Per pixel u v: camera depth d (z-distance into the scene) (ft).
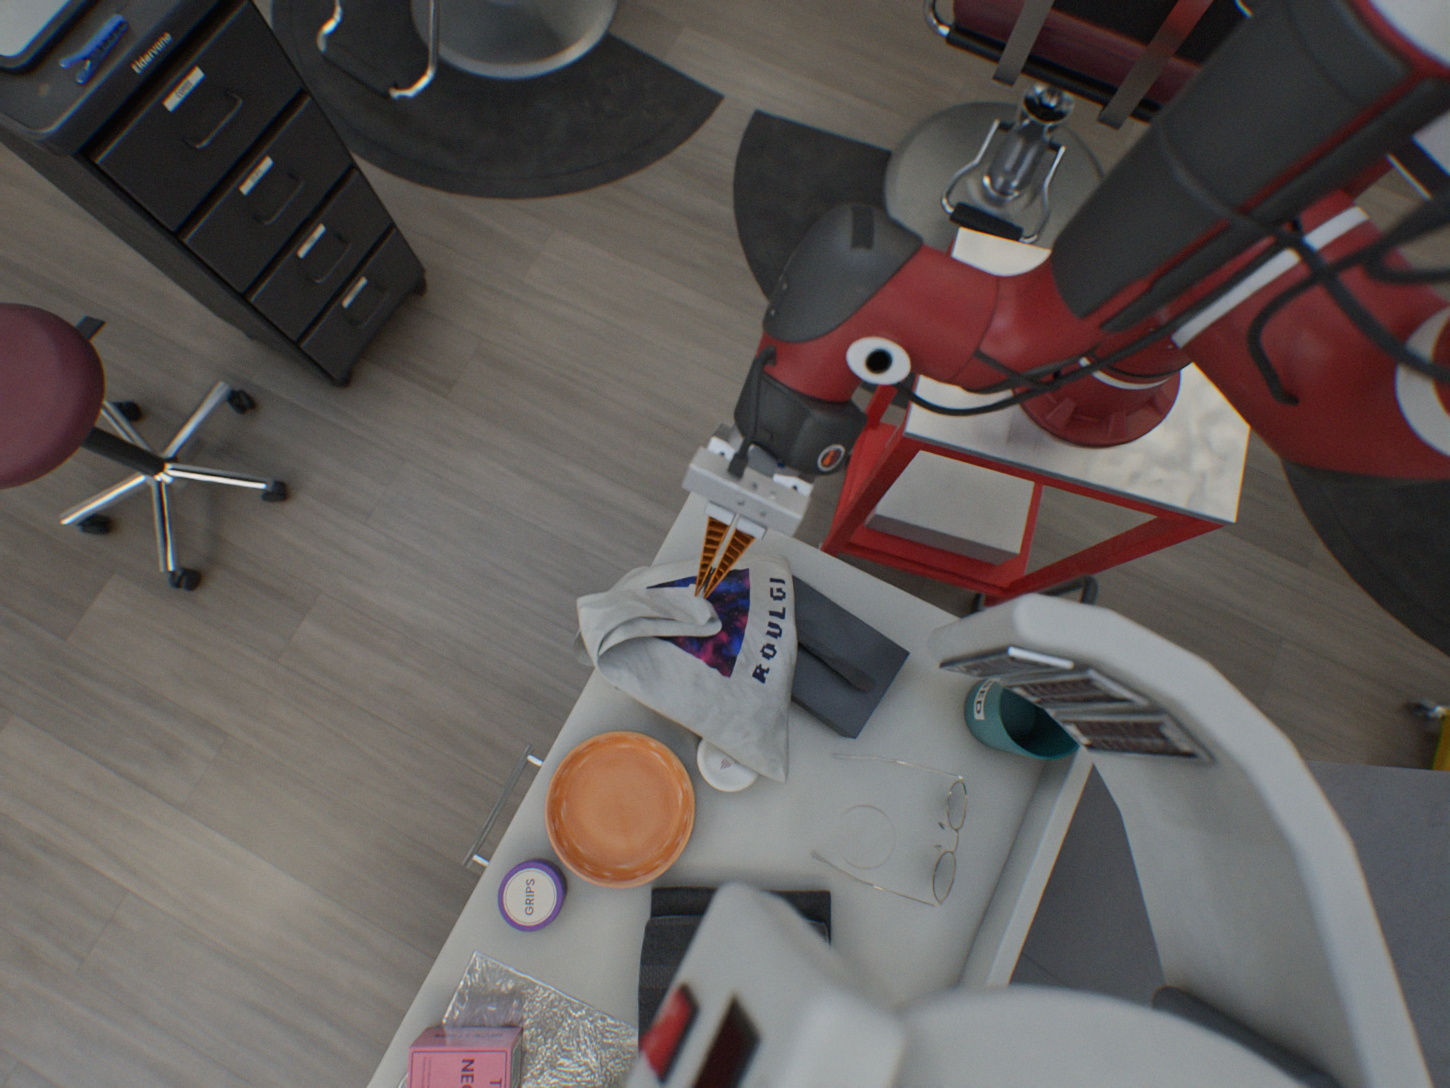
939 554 4.746
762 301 5.969
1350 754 5.157
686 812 2.538
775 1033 0.788
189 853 5.036
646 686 2.091
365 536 5.537
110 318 5.955
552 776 2.539
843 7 6.630
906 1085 0.921
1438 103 0.975
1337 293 1.147
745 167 6.232
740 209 6.148
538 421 5.741
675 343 5.887
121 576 5.474
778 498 1.703
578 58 6.496
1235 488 2.815
